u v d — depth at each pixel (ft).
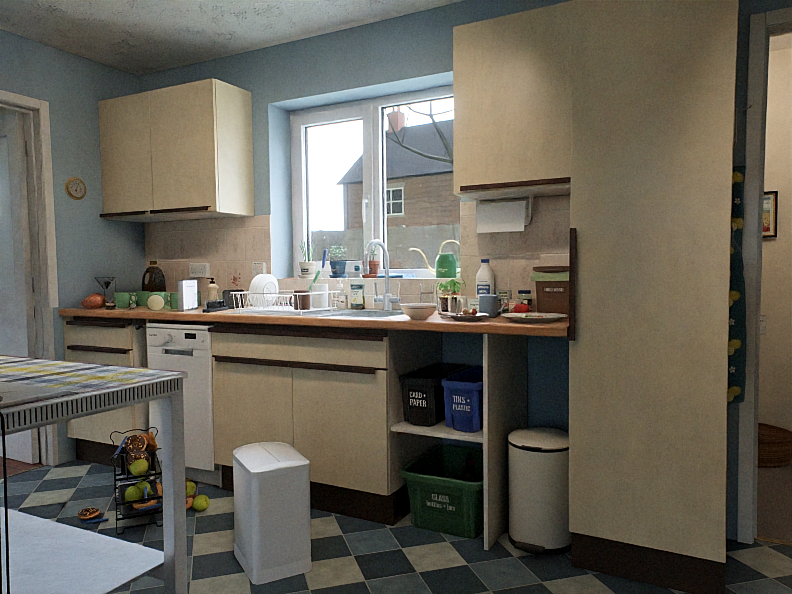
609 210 6.925
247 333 9.481
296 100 11.389
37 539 6.706
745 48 7.905
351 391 8.723
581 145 7.032
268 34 10.952
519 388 9.064
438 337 9.976
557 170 8.095
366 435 8.642
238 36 11.041
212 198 11.039
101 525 8.913
